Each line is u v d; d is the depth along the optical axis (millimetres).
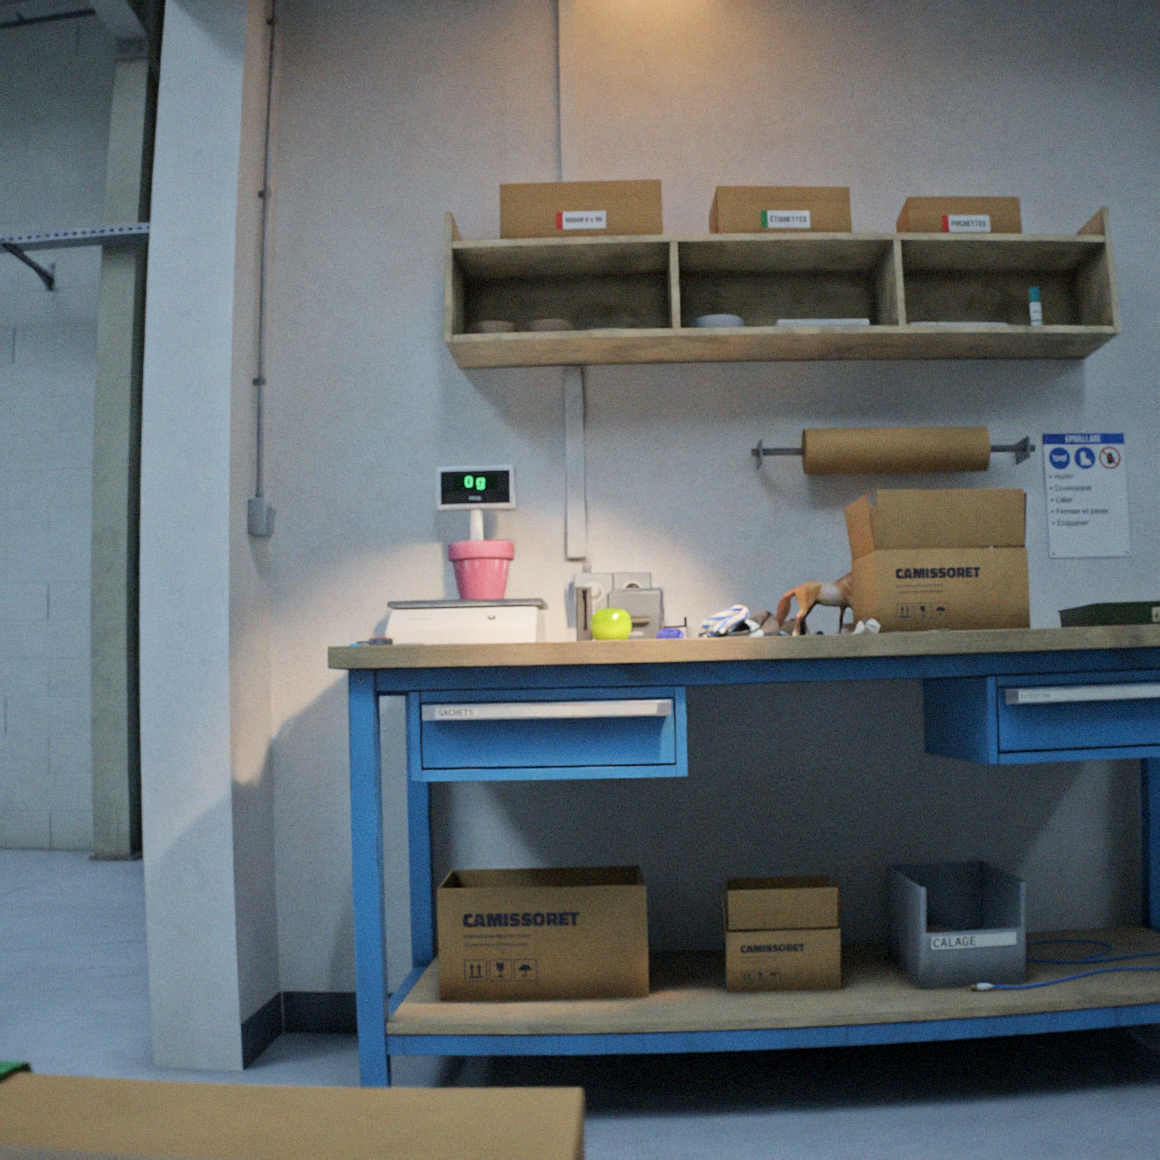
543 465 3223
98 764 6512
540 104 3302
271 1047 2969
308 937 3134
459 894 2607
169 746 2828
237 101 2952
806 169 3279
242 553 2971
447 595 3200
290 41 3328
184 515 2871
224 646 2845
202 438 2885
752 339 3026
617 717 2449
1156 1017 2387
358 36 3326
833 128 3288
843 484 3211
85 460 7052
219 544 2864
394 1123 634
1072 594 3181
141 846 6745
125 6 6492
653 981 2746
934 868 2921
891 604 2569
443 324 3256
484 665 2426
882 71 3300
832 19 3314
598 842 3146
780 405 3229
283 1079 2708
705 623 2791
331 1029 3110
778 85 3300
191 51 2965
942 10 3314
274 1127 623
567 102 3279
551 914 2607
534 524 3212
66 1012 3238
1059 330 2973
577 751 2444
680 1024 2397
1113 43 3302
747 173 3280
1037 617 3178
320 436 3237
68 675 6953
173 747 2828
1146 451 3209
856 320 3037
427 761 2446
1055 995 2432
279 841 3155
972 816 3139
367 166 3294
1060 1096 2425
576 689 2454
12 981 3577
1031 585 3184
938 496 2582
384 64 3318
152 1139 597
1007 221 3029
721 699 3171
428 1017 2453
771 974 2612
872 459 3086
